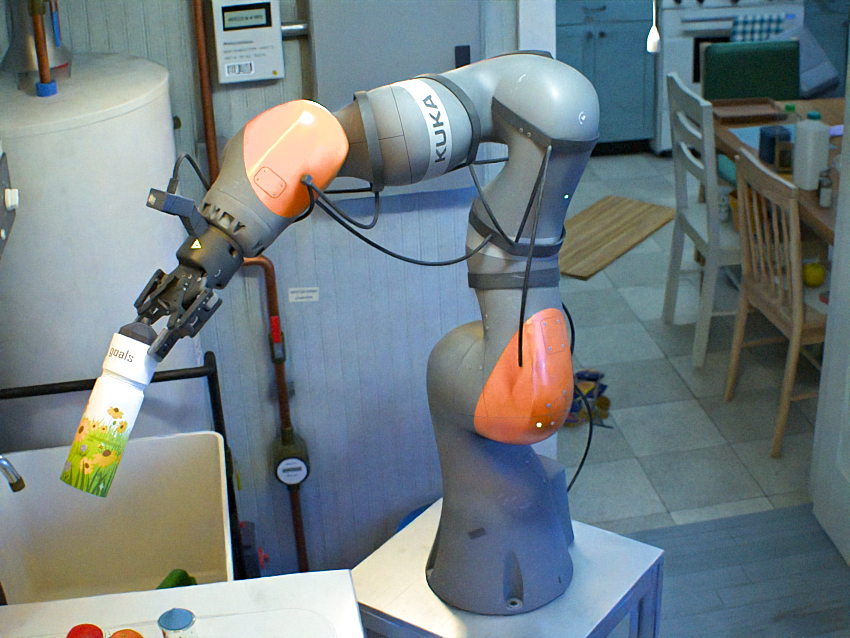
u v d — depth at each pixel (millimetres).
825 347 3507
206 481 2456
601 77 6232
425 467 3269
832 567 3386
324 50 2640
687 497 3722
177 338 1506
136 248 2353
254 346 3023
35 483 2381
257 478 3180
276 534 3263
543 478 1995
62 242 2253
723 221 4443
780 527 3567
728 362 4472
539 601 2003
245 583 1896
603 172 6282
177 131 2760
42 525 2417
